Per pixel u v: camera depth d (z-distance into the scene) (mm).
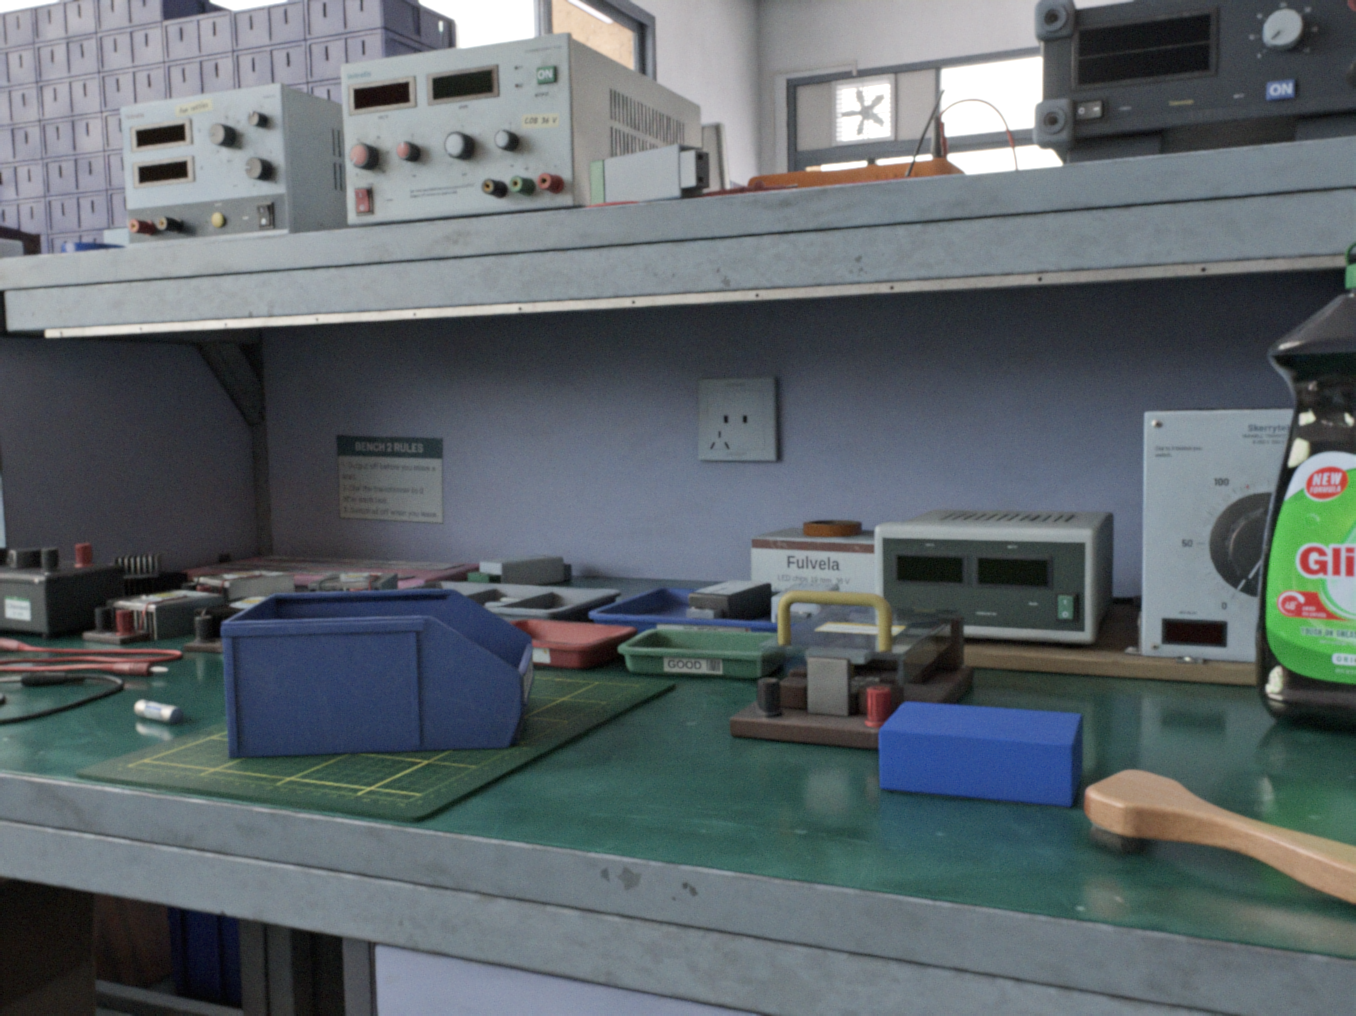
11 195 1829
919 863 531
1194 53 832
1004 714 648
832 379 1286
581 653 918
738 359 1324
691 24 6353
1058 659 877
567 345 1403
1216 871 517
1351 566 704
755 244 935
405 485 1505
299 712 703
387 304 1069
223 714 816
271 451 1581
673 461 1364
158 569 1309
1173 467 852
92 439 1370
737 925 529
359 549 1541
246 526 1582
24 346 1293
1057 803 597
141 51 1710
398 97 1089
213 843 642
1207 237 814
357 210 1114
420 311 1059
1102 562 956
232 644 697
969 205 870
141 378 1429
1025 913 482
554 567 1362
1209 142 908
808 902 515
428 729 707
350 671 702
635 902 547
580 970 563
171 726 789
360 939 612
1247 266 808
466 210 1075
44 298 1226
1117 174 831
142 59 1711
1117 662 862
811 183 1117
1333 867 479
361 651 701
